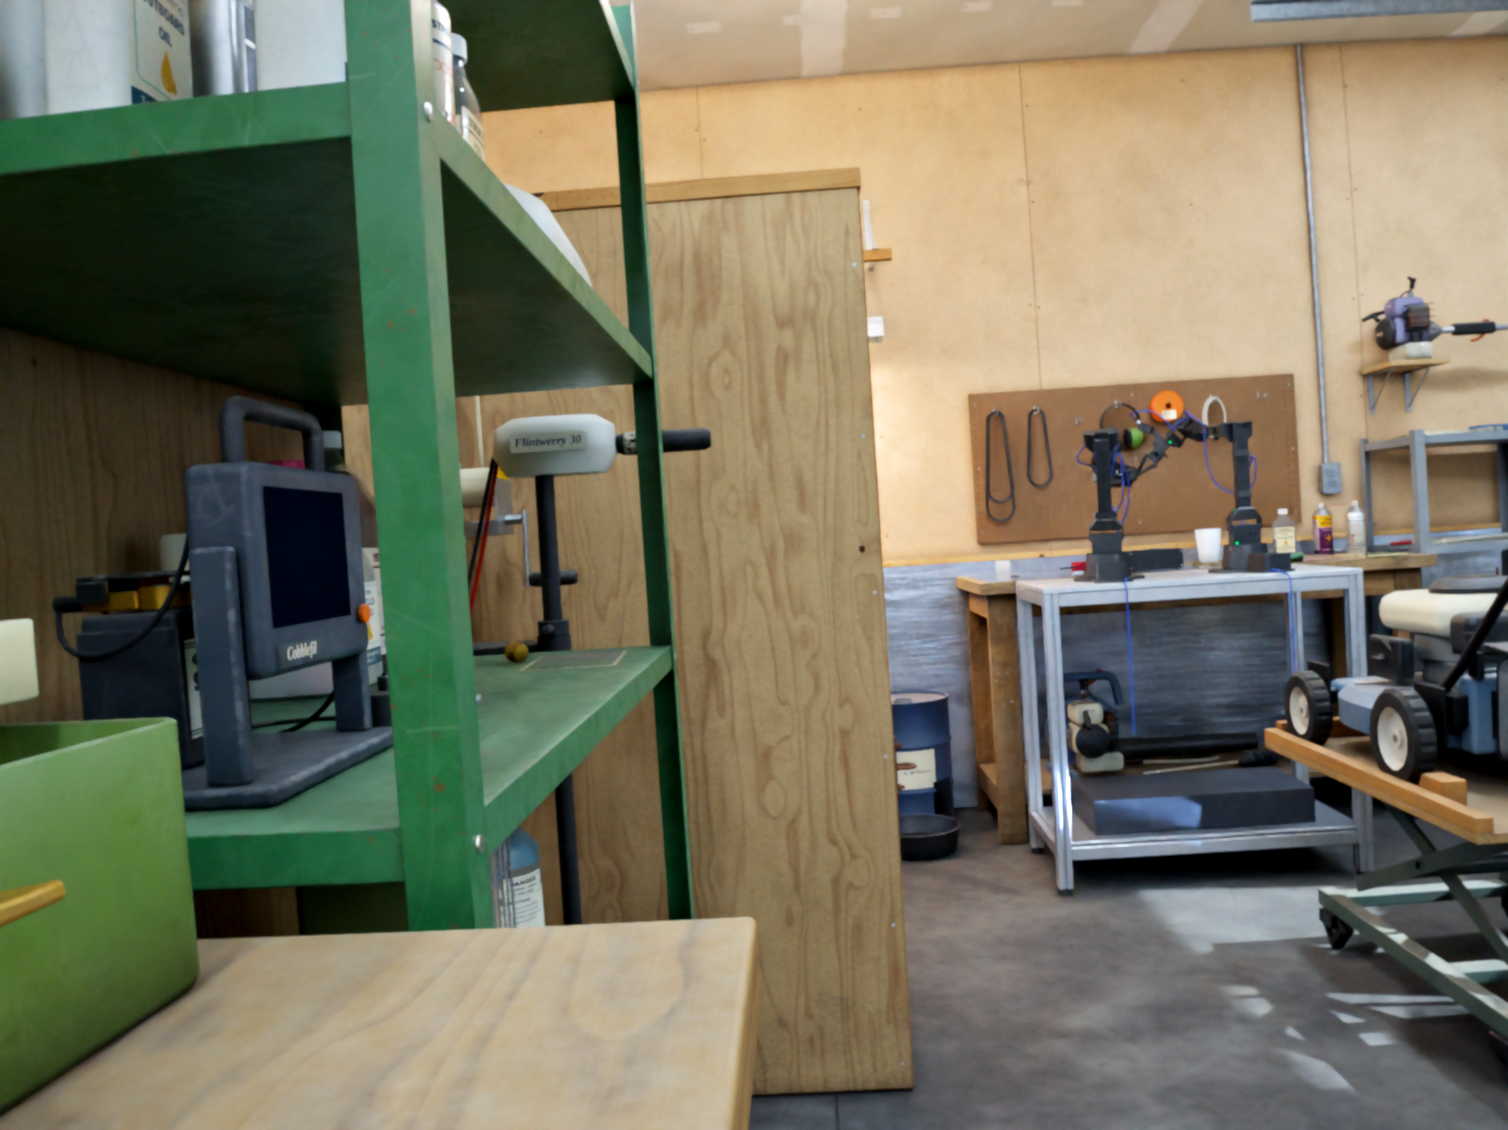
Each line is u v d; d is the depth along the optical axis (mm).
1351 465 4318
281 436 1467
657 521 1557
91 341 1019
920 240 4361
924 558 4400
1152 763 4112
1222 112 4296
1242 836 3266
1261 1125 1970
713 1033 410
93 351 1070
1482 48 4244
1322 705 2604
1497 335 4278
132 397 1132
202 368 1199
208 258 781
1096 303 4340
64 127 585
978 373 4368
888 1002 2193
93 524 1056
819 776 2184
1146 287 4330
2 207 638
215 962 514
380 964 501
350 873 591
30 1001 384
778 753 2186
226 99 581
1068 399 4333
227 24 781
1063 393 4333
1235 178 4302
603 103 4395
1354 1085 2078
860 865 2186
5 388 942
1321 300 4303
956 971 2786
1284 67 4279
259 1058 409
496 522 1988
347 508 813
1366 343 4301
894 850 2183
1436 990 2452
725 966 475
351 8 574
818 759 2183
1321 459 4323
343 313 987
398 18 573
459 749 584
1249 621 4325
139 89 669
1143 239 4325
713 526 2177
